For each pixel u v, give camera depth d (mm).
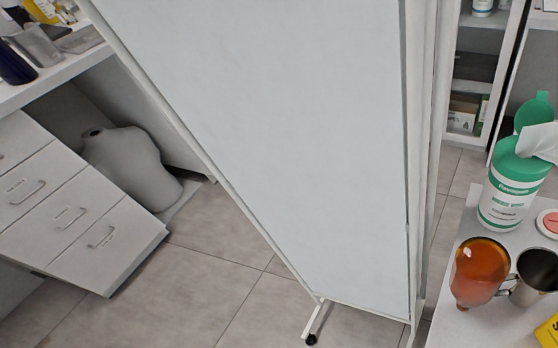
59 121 1578
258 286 1623
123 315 1551
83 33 1305
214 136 573
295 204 698
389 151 464
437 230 1798
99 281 1480
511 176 525
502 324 559
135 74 486
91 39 1232
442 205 1905
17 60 1055
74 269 1369
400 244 702
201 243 1790
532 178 518
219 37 389
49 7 1364
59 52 1180
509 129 2311
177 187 1947
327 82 395
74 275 1375
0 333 1514
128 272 1659
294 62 385
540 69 1946
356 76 375
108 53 1272
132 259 1604
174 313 1549
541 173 513
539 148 519
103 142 1533
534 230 675
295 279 1640
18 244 1175
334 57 363
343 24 327
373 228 678
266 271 1673
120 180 1636
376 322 1495
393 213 603
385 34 322
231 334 1481
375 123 427
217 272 1677
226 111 504
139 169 1677
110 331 1505
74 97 1611
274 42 371
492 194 592
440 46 428
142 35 425
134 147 1645
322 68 380
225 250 1758
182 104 524
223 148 598
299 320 1511
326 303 1558
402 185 522
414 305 1017
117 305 1583
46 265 1272
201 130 570
